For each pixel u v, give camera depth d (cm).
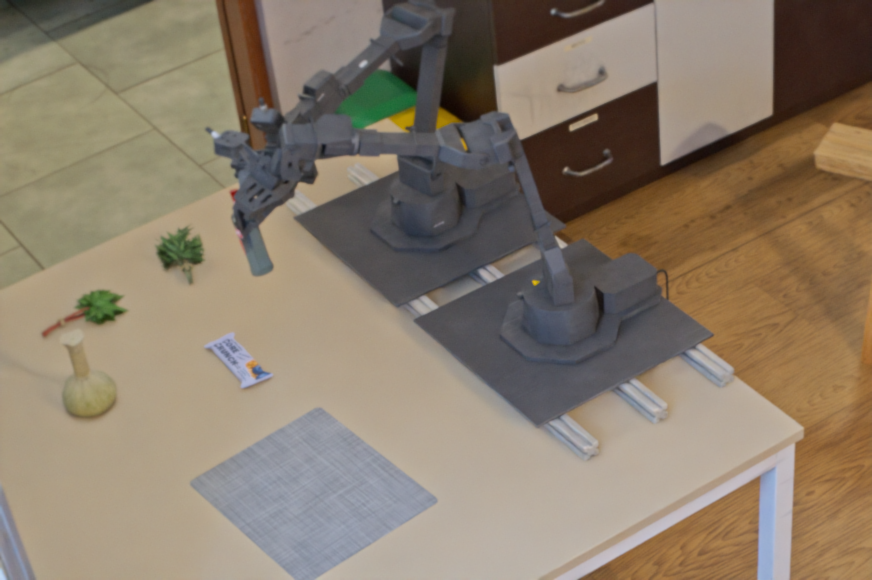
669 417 307.3
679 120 471.6
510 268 340.7
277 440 309.8
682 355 317.4
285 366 324.4
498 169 349.3
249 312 336.8
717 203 479.0
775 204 477.0
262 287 342.1
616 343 316.7
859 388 421.4
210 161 512.5
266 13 439.4
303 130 281.3
